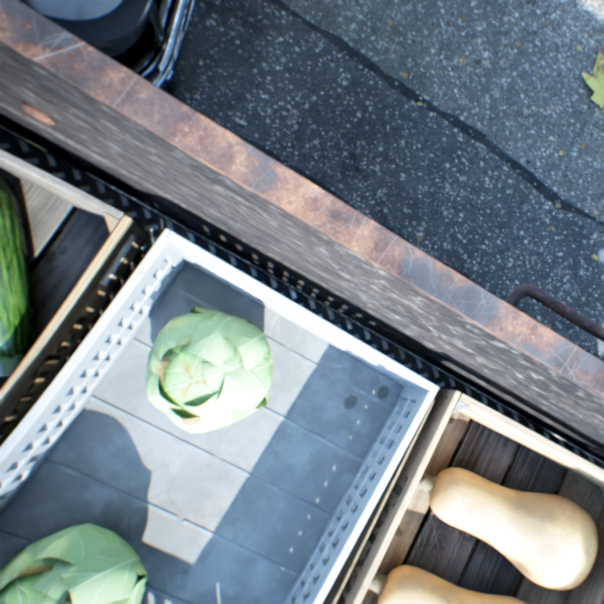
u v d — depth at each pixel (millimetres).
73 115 470
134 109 394
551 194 1791
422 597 693
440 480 733
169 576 676
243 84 1546
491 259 1716
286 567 713
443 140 1700
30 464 616
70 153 632
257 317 725
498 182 1742
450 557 770
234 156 411
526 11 1814
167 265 636
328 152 1597
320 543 704
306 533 723
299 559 718
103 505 663
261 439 716
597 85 1865
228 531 698
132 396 679
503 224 1736
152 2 1194
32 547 585
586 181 1832
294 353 733
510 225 1743
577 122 1838
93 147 557
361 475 713
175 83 1460
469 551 778
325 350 746
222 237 668
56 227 667
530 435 668
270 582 707
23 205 660
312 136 1588
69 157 664
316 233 442
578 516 734
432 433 642
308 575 674
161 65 1379
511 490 751
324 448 737
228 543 695
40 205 665
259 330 653
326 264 528
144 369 685
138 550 669
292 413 729
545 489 817
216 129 409
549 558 708
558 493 825
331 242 446
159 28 1315
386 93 1660
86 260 673
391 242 439
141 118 395
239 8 1559
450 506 718
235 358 617
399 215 1643
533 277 1752
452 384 800
